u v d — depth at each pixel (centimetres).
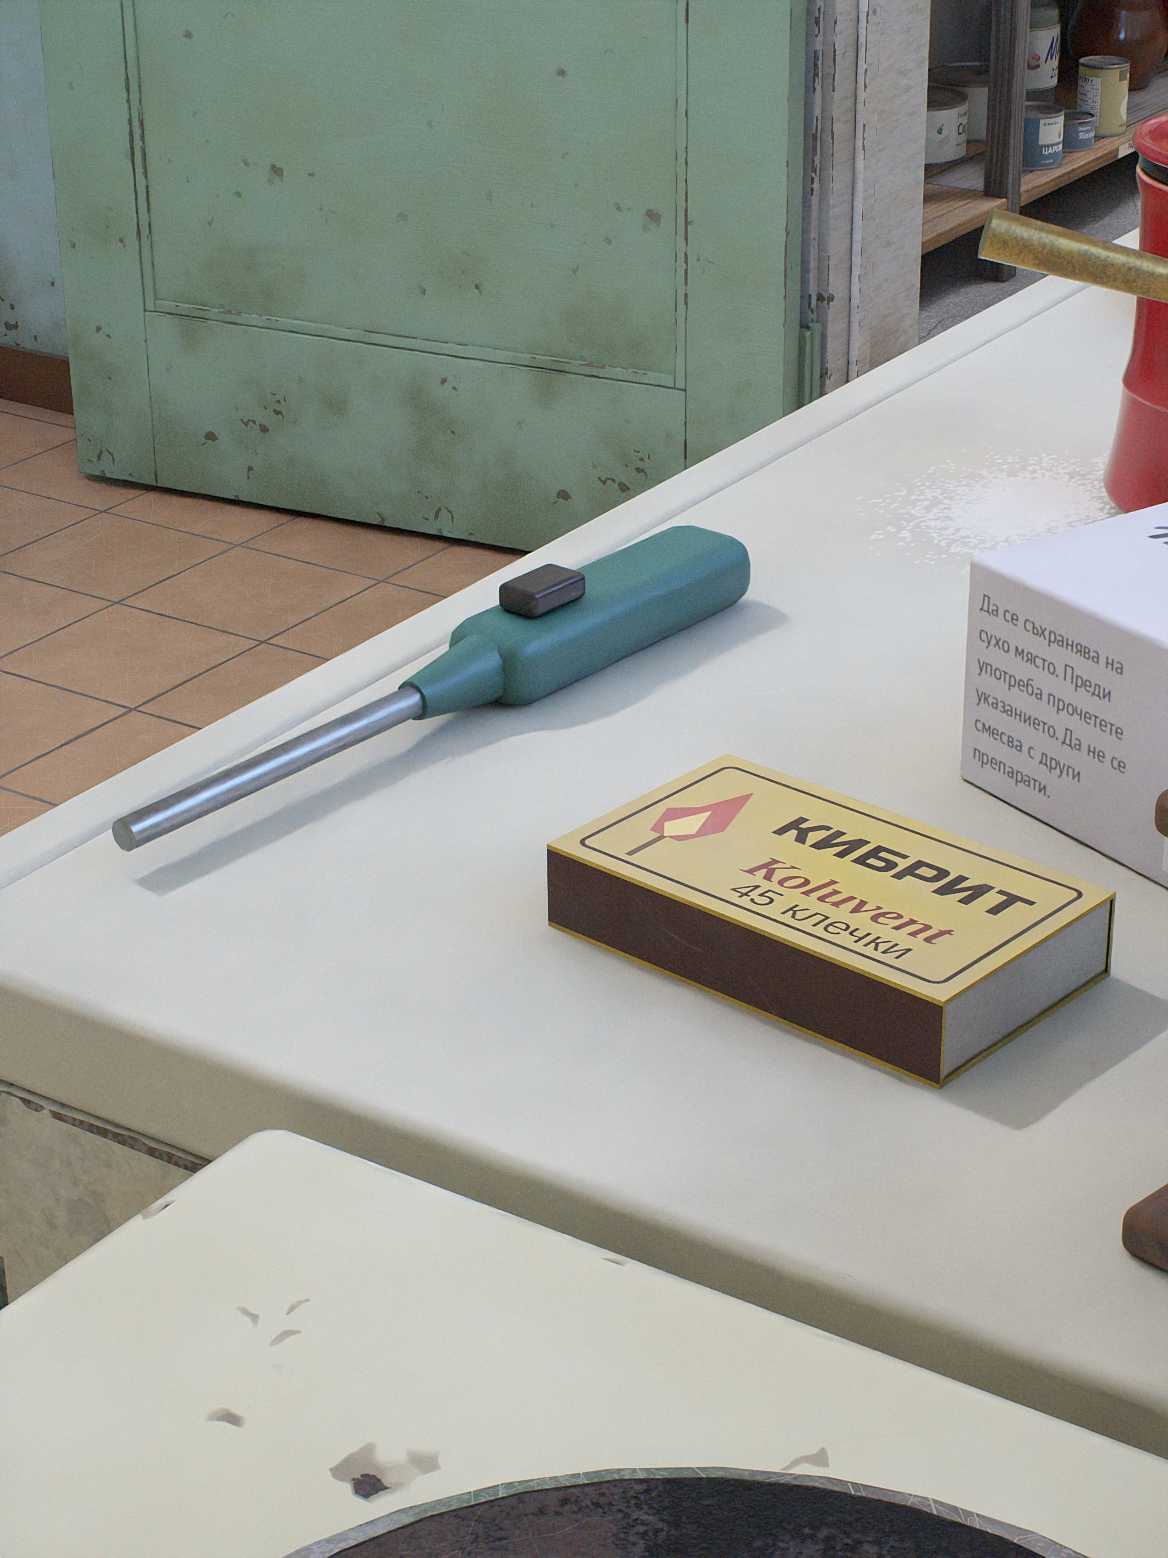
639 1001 66.2
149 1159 66.9
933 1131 61.2
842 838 68.5
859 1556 46.5
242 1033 65.1
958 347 108.6
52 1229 69.9
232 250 332.8
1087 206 461.6
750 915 65.2
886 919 65.0
